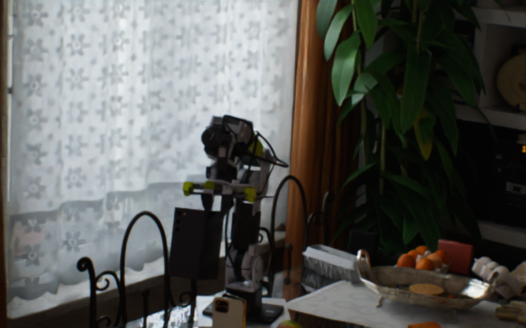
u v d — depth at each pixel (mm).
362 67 3961
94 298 3166
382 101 3917
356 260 3686
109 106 3500
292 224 4122
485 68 4203
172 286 3862
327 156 4094
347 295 3537
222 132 2970
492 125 4395
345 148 4170
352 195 4260
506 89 4210
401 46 4047
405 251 4060
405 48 3968
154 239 3925
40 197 3317
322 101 4032
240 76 4118
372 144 4129
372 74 3883
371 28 3730
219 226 3027
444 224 4323
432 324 3307
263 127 4048
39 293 3372
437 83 3977
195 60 3740
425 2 3849
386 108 3912
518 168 4172
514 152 4173
